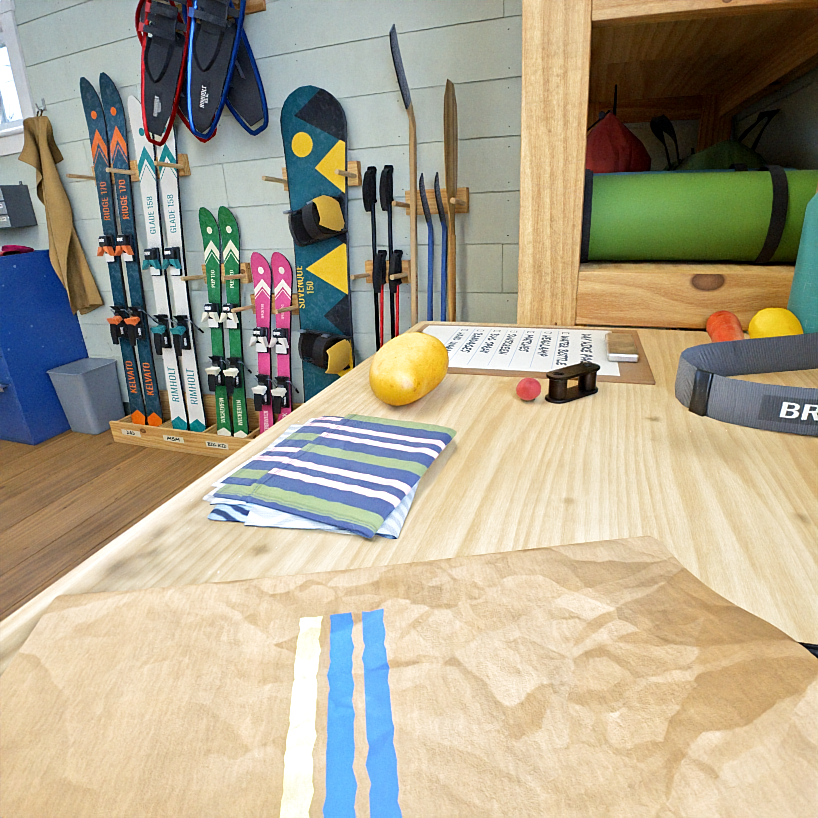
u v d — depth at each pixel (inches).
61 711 8.02
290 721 7.81
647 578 10.31
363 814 6.49
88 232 101.23
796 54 33.93
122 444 102.72
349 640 9.28
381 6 68.52
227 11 67.65
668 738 7.03
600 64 43.74
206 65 71.77
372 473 14.08
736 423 16.85
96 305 107.00
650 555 10.94
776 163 44.46
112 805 6.64
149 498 82.60
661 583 10.12
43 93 92.56
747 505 12.58
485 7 64.52
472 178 73.19
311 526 12.50
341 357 81.02
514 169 70.86
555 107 26.77
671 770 6.63
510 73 66.51
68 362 109.81
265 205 86.07
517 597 10.08
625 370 22.15
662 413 18.08
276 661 8.90
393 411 19.49
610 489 13.66
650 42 37.19
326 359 86.89
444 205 74.45
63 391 105.05
